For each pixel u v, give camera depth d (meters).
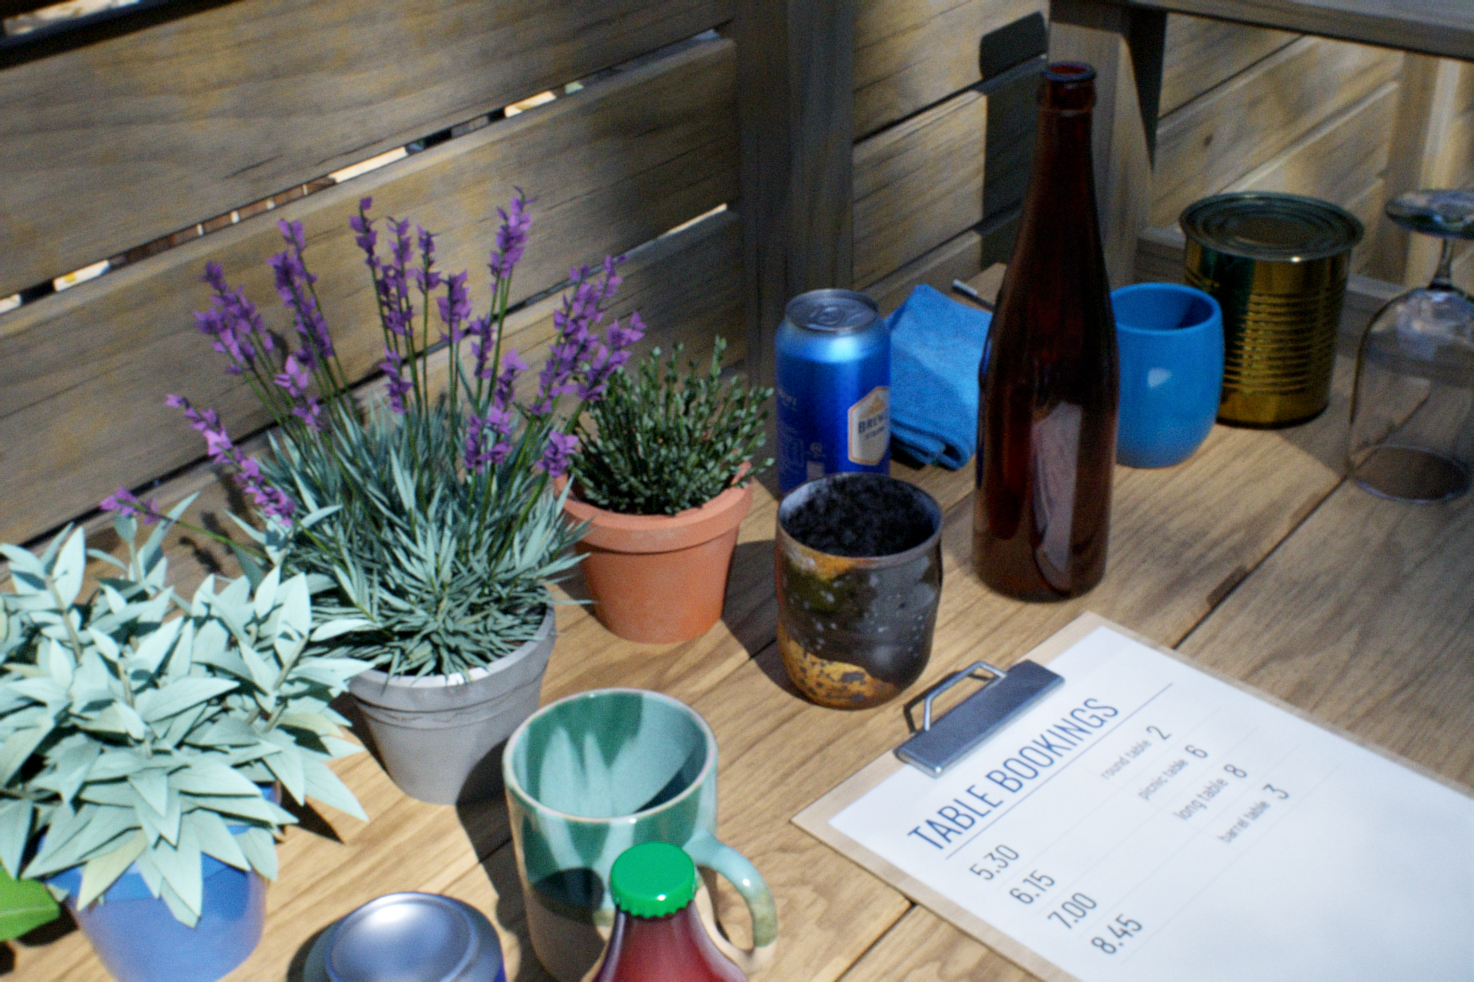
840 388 1.002
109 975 0.759
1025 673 0.898
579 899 0.697
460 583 0.761
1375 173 2.305
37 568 0.664
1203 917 0.759
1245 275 1.078
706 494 0.891
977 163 1.531
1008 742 0.863
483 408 0.828
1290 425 1.125
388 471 0.803
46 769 0.689
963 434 1.078
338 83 0.981
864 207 1.417
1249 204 1.144
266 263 0.981
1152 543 1.019
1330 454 1.097
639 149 1.190
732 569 1.011
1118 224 1.444
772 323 1.323
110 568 0.961
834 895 0.785
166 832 0.644
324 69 0.971
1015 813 0.819
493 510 0.779
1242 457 1.098
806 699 0.906
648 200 1.212
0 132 0.838
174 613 1.004
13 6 0.825
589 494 0.900
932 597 0.863
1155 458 1.077
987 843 0.803
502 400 0.702
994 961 0.748
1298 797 0.822
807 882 0.793
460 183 1.074
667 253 1.247
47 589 0.693
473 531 0.775
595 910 0.699
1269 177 2.037
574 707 0.741
